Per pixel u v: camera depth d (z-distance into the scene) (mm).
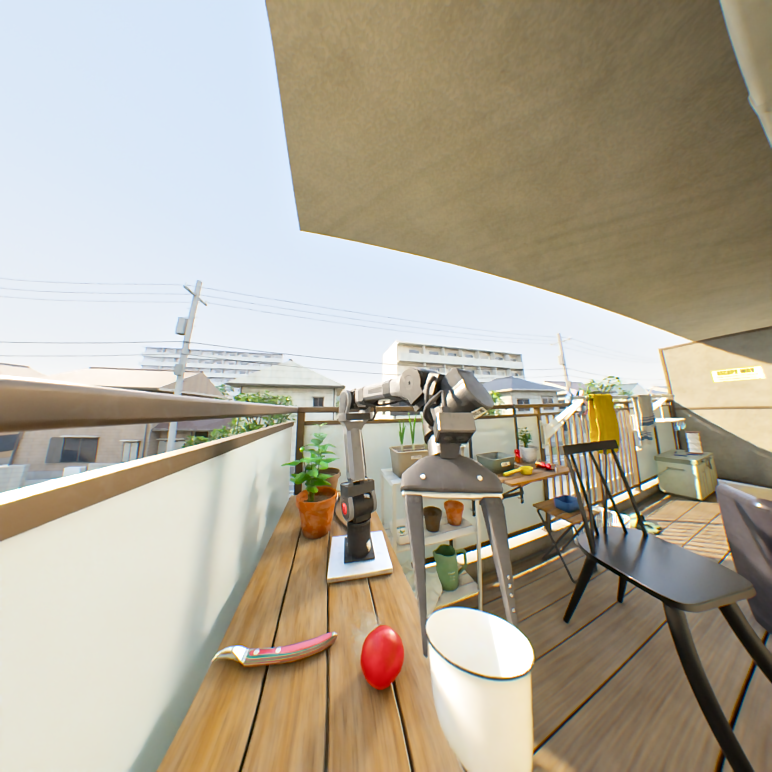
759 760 491
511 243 1490
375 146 895
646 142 784
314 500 610
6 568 101
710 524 1336
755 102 499
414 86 684
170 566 225
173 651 213
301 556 476
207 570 303
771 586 675
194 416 249
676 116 695
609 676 604
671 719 520
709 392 2128
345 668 241
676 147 788
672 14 515
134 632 169
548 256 1605
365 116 779
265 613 319
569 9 500
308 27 533
